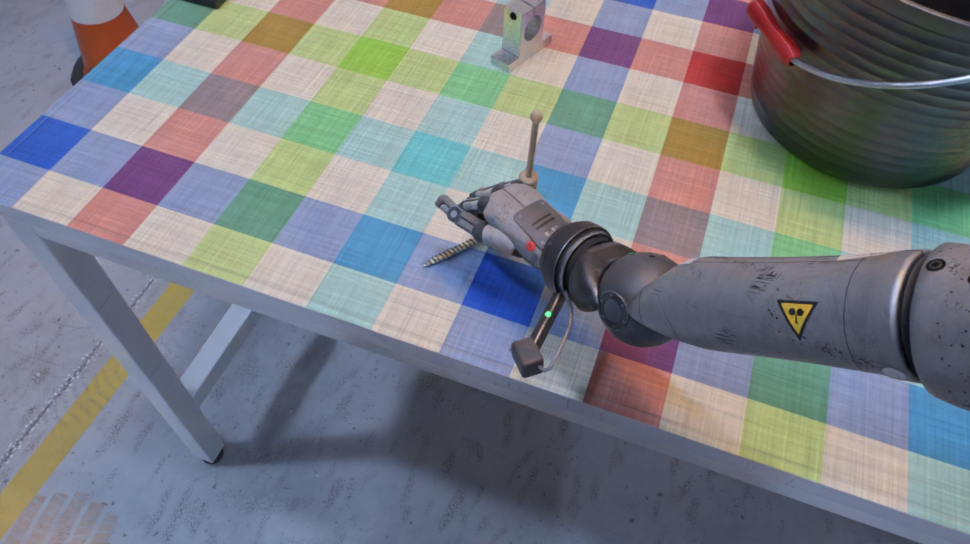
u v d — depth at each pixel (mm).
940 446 589
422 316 650
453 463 1351
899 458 582
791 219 732
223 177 744
